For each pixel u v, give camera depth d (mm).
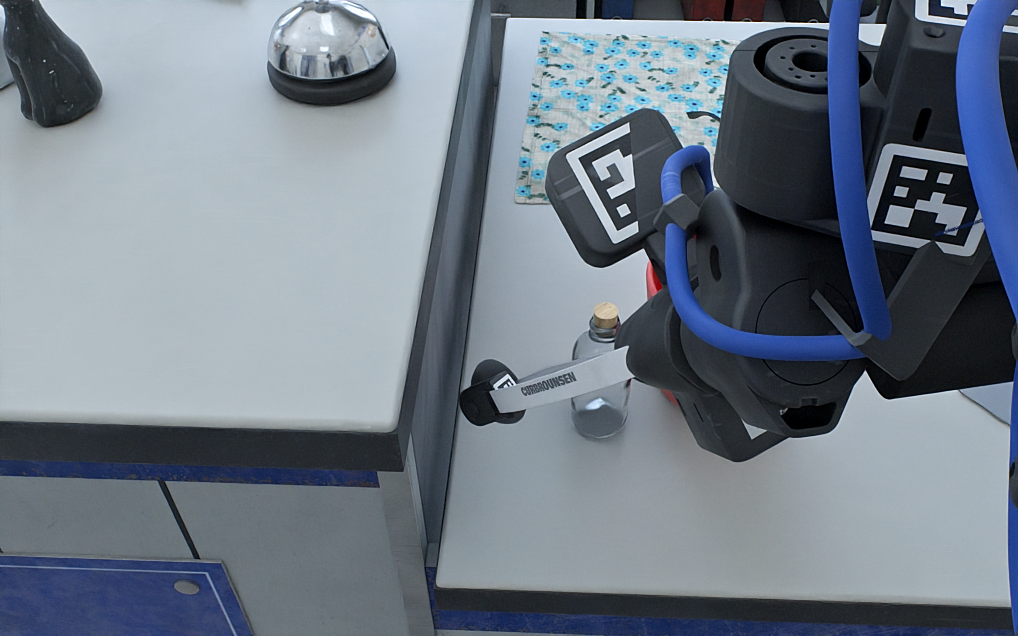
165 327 469
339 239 516
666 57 987
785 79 249
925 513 593
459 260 754
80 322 472
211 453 442
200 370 449
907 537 581
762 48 264
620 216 366
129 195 545
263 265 502
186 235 519
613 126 371
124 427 431
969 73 168
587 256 376
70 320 473
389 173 559
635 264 759
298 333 466
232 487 549
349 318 473
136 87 627
